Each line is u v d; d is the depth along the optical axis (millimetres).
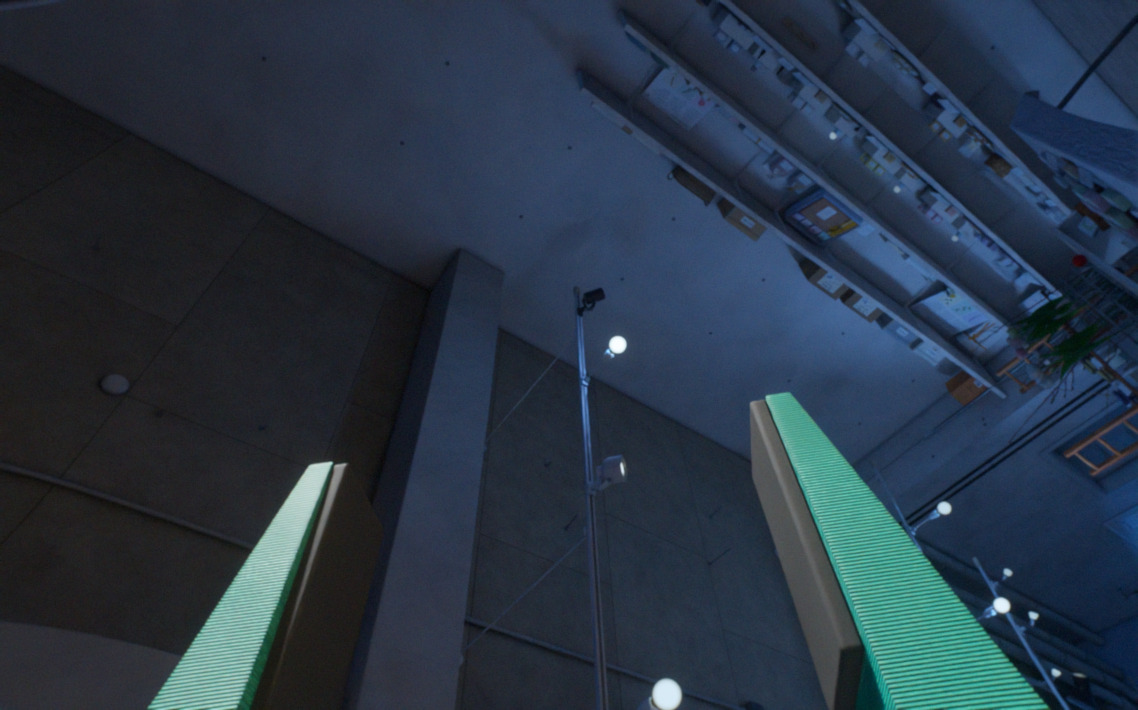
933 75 3902
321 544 75
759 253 5015
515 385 4864
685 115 4352
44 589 2340
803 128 4477
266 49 4014
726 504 5508
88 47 3961
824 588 61
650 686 3677
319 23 3948
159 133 4265
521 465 4292
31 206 3410
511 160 4493
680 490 5231
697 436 6027
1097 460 9047
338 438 3563
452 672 2533
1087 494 6027
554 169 4545
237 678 61
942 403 5939
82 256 3377
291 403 3538
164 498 2791
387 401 3970
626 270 5036
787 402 80
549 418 4834
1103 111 4518
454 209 4676
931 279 5053
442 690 2460
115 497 2646
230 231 4178
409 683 2403
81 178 3735
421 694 2402
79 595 2381
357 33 3992
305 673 67
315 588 72
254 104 4196
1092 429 9282
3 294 2997
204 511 2857
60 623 2301
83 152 3883
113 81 4071
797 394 5865
